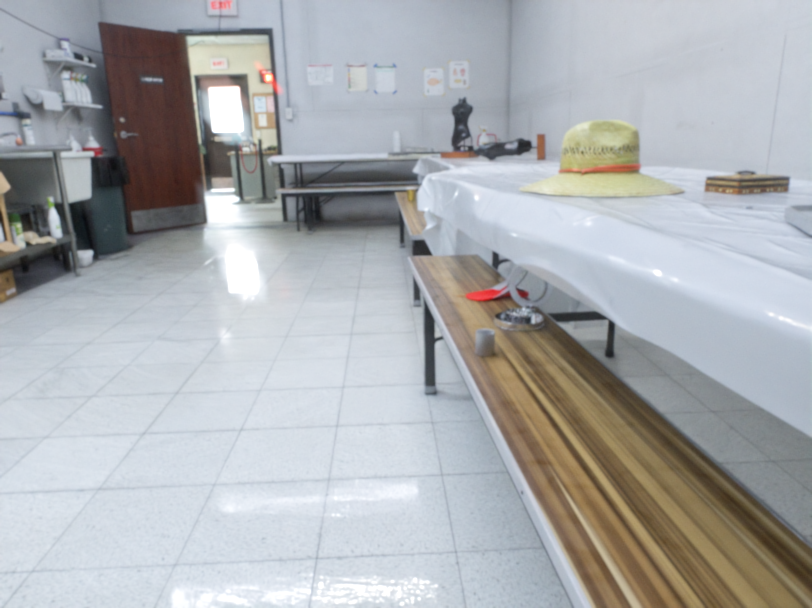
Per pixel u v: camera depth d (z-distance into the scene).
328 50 6.307
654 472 0.772
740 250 0.658
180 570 1.238
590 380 1.069
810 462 1.584
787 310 0.415
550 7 4.861
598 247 0.715
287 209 6.743
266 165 9.106
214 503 1.467
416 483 1.531
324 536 1.334
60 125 5.277
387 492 1.495
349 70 6.369
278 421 1.892
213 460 1.667
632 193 1.281
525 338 1.301
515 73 6.185
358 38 6.287
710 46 2.540
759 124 2.228
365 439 1.764
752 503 0.703
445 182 1.922
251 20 6.200
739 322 0.442
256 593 1.169
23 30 4.772
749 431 1.757
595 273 0.702
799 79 2.008
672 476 0.762
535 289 2.513
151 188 6.097
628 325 0.633
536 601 1.132
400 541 1.311
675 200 1.185
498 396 1.011
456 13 6.259
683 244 0.638
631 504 0.706
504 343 1.273
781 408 0.419
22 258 4.258
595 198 1.265
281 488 1.524
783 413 0.418
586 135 1.379
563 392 1.021
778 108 2.119
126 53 5.695
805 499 1.426
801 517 1.360
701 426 1.794
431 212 2.252
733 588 0.572
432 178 2.171
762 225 0.842
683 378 2.150
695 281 0.513
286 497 1.484
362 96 6.446
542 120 5.212
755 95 2.246
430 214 2.315
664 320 0.560
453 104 6.506
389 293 3.453
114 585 1.200
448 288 1.756
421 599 1.144
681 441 0.849
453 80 6.438
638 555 0.620
